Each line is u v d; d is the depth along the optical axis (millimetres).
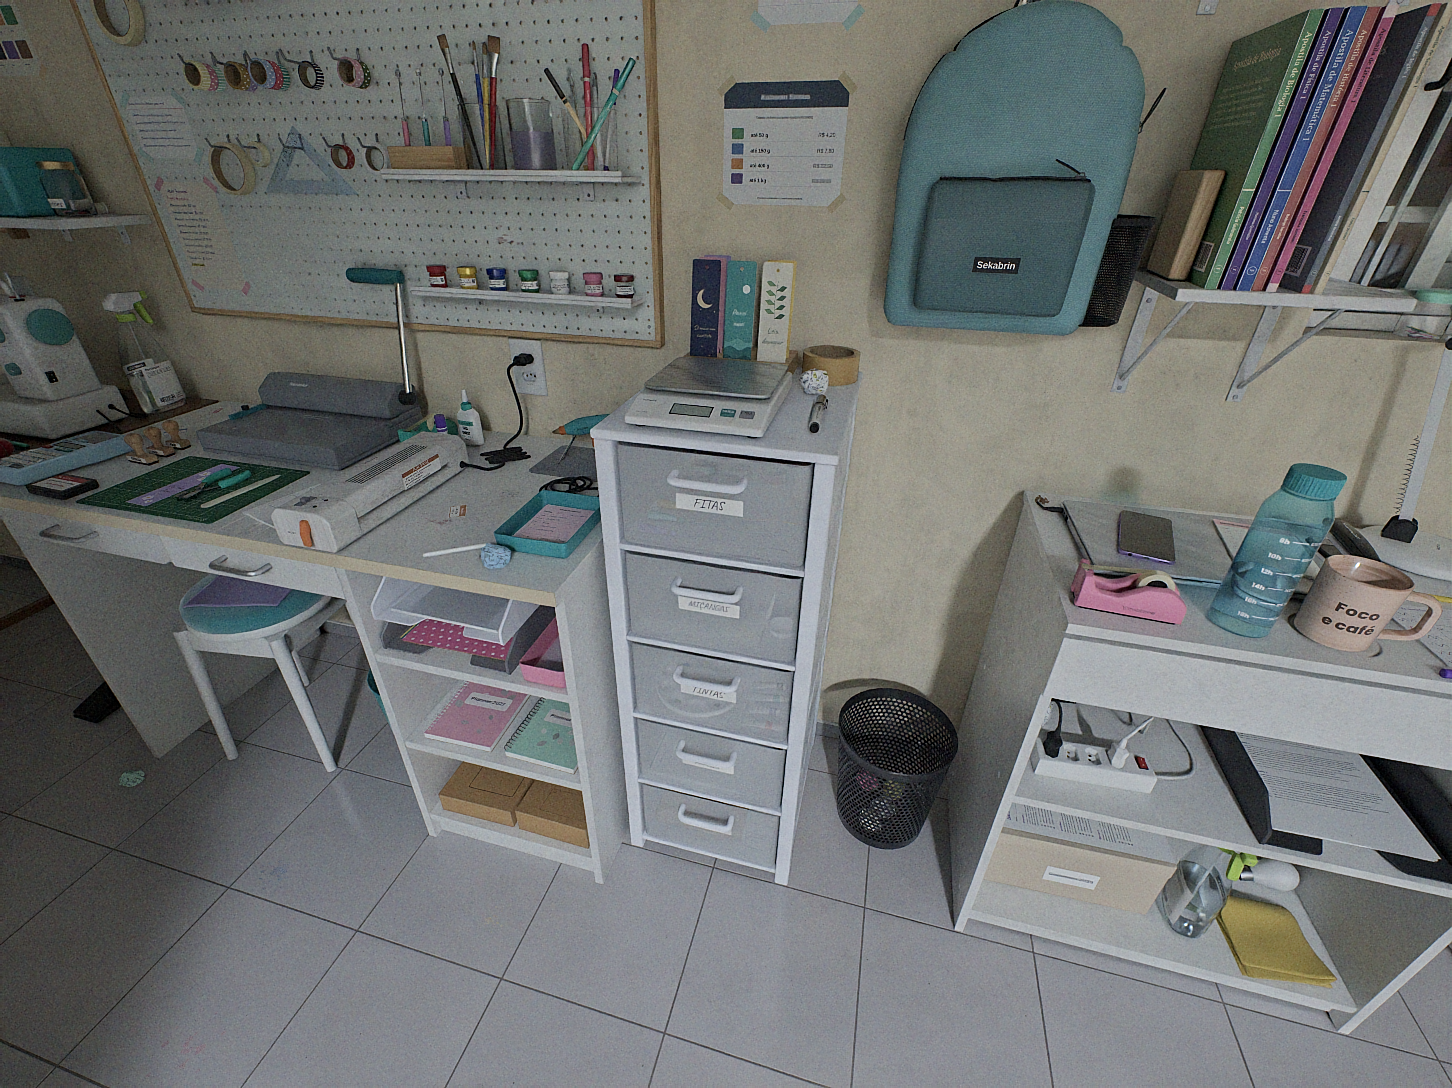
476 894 1294
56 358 1351
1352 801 1013
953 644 1425
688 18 992
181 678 1608
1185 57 866
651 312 1213
